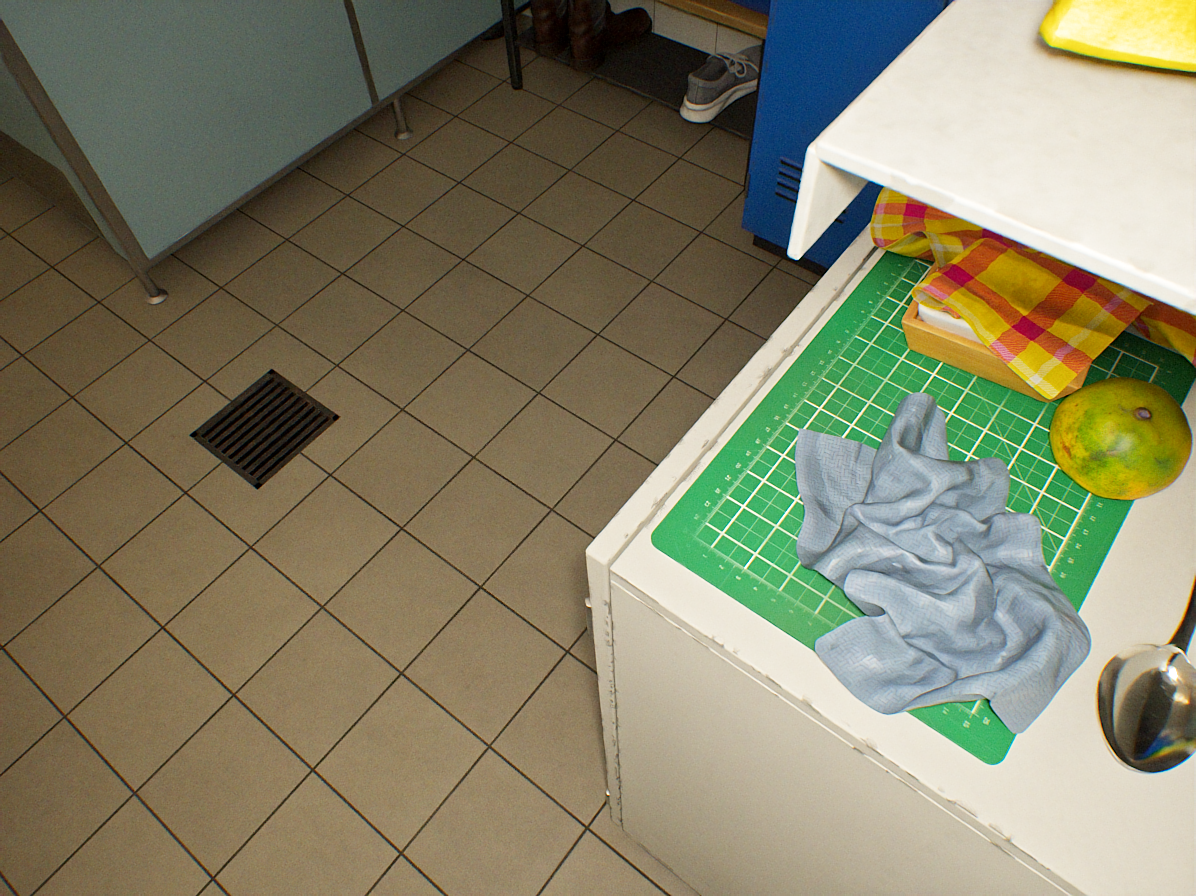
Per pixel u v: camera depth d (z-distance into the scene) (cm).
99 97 162.1
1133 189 15.0
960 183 15.3
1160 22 15.0
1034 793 46.8
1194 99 16.4
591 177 217.6
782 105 163.5
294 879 128.3
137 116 169.8
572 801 133.0
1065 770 47.5
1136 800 46.4
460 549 158.9
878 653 48.3
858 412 61.5
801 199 17.3
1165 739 47.5
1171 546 54.9
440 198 215.4
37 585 158.2
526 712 141.2
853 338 65.4
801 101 160.3
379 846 130.5
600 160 221.3
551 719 140.4
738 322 187.8
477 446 171.9
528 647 147.6
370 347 188.1
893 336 65.4
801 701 50.5
